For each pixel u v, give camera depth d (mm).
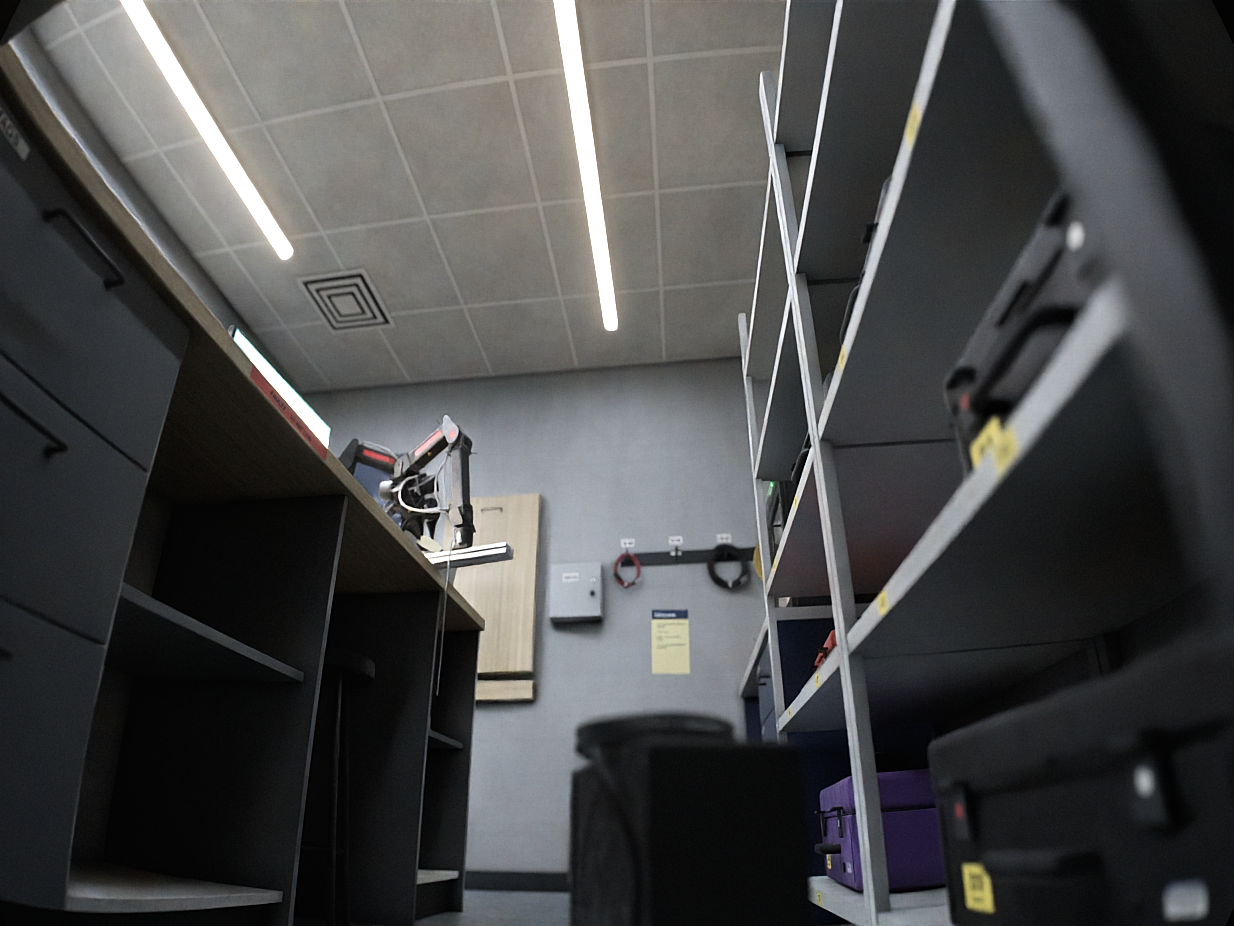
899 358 1028
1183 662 389
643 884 529
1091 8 215
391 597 2162
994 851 630
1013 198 754
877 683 1307
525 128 2733
